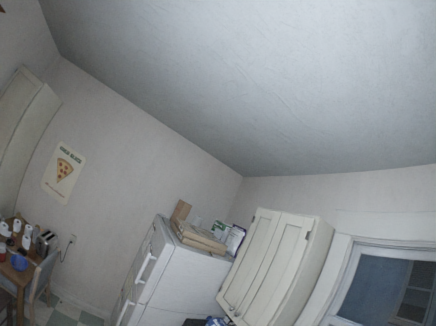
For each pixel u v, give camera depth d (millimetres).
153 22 509
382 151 517
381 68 262
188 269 768
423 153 302
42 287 432
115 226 1234
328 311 453
